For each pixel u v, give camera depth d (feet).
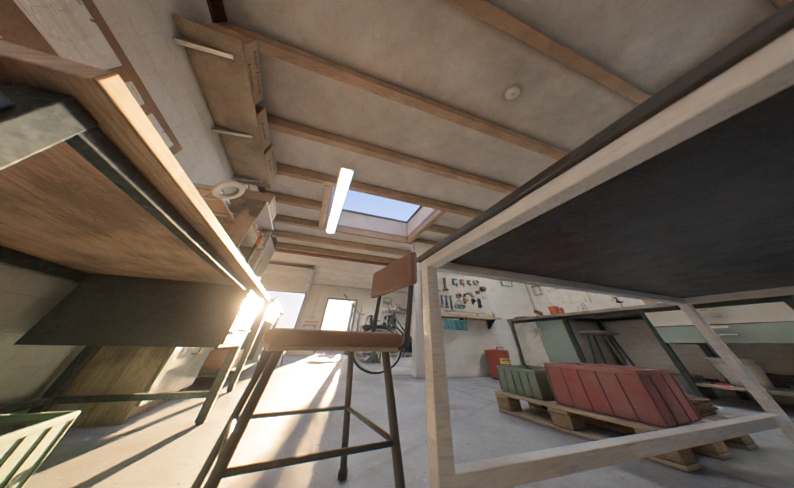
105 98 0.777
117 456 2.342
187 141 4.226
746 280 2.301
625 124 0.737
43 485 1.864
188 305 3.064
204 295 3.198
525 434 3.189
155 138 0.990
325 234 12.602
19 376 2.729
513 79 5.062
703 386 5.533
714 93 0.588
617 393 3.008
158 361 3.713
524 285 13.068
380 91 4.989
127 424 3.203
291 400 4.703
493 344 9.961
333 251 14.601
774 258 1.745
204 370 5.455
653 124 0.693
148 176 1.147
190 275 2.936
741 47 0.546
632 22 4.134
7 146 0.656
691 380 5.517
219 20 4.216
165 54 3.300
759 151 0.817
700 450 2.709
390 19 4.170
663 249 1.635
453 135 6.452
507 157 7.160
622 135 0.769
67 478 1.962
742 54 0.552
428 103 5.233
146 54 3.040
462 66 4.848
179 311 2.991
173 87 3.593
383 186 8.624
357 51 4.640
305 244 13.969
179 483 1.931
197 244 1.778
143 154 1.010
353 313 23.375
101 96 0.770
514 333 10.713
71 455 2.340
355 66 4.893
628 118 0.734
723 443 2.720
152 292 3.020
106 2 2.468
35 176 1.167
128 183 1.078
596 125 6.062
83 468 2.116
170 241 1.915
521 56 4.657
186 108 3.971
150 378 3.565
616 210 1.187
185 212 1.468
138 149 0.984
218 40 3.475
